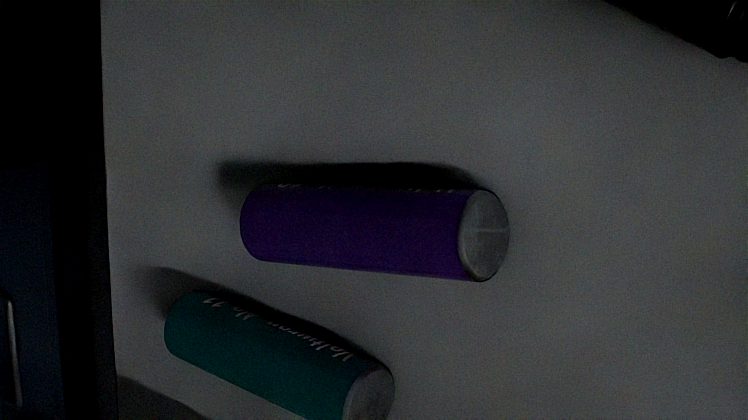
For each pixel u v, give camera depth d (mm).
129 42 293
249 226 246
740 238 189
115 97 301
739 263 189
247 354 255
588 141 206
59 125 1028
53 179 1677
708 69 187
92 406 1805
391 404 249
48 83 996
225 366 260
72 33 996
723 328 193
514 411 228
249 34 261
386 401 247
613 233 206
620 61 199
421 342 242
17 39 942
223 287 283
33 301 1602
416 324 242
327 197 234
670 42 191
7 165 1010
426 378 243
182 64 280
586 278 211
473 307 231
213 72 272
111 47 298
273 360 250
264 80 261
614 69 200
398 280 243
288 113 257
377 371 241
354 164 246
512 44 213
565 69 207
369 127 241
